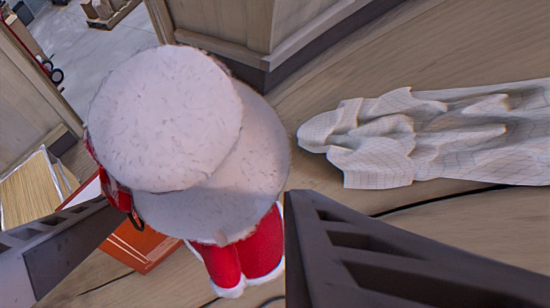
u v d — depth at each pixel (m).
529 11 0.276
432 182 0.240
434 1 0.318
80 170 1.909
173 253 0.403
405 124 0.261
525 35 0.268
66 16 3.937
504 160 0.225
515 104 0.242
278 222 0.068
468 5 0.300
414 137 0.248
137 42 2.218
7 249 0.053
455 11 0.302
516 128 0.234
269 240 0.065
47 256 0.051
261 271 0.070
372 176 0.252
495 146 0.232
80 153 2.005
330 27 0.918
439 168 0.237
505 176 0.225
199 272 0.359
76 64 2.809
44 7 5.268
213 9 1.126
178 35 1.528
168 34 1.596
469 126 0.246
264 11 0.862
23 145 2.013
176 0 1.338
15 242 0.052
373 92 0.299
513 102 0.243
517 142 0.224
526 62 0.257
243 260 0.069
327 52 1.029
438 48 0.291
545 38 0.262
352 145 0.268
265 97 1.156
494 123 0.241
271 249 0.066
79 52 2.916
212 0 1.086
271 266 0.068
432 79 0.278
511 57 0.263
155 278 0.403
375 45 0.325
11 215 1.420
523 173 0.222
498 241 0.213
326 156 0.299
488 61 0.268
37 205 1.310
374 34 0.332
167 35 1.600
